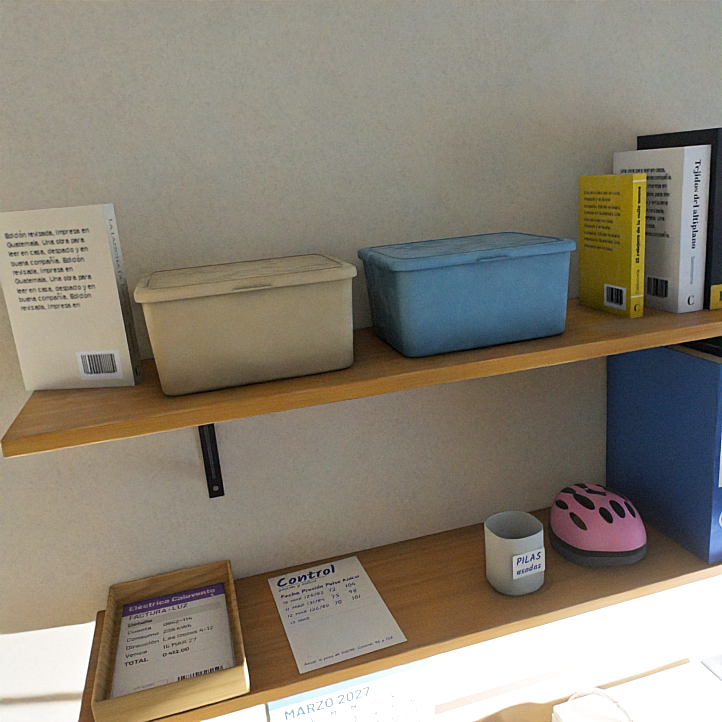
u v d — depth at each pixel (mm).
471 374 774
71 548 942
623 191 885
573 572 969
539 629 1216
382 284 838
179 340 715
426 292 780
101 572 962
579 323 906
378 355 832
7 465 893
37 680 973
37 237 751
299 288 736
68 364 790
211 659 837
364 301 979
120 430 676
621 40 998
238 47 855
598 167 1036
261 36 859
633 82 1020
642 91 1027
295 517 1028
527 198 1014
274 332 742
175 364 721
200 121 862
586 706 1198
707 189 884
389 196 954
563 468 1149
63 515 928
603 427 1152
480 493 1113
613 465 1140
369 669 829
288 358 755
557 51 974
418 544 1074
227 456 975
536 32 959
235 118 873
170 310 703
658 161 908
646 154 929
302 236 932
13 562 924
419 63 923
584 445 1150
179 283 730
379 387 745
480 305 805
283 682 804
